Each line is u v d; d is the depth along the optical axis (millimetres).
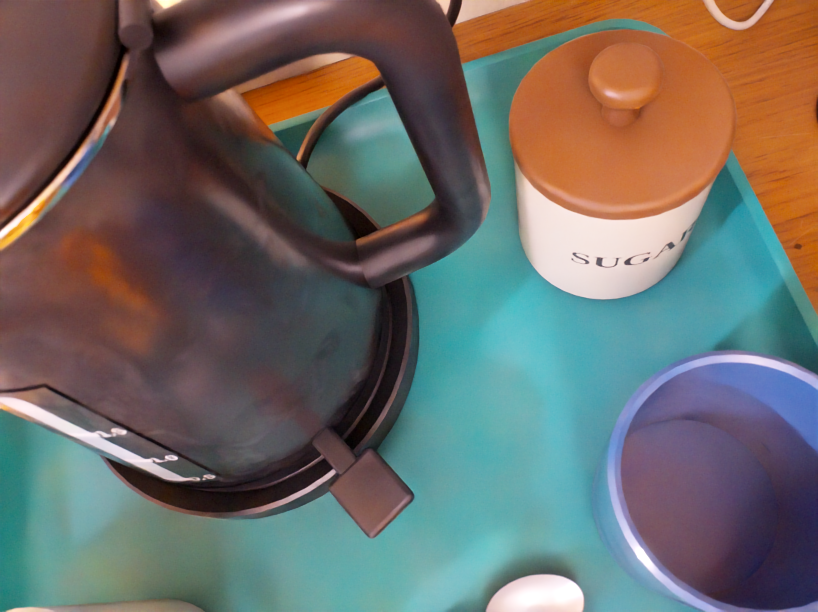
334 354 263
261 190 204
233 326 205
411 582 296
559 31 395
